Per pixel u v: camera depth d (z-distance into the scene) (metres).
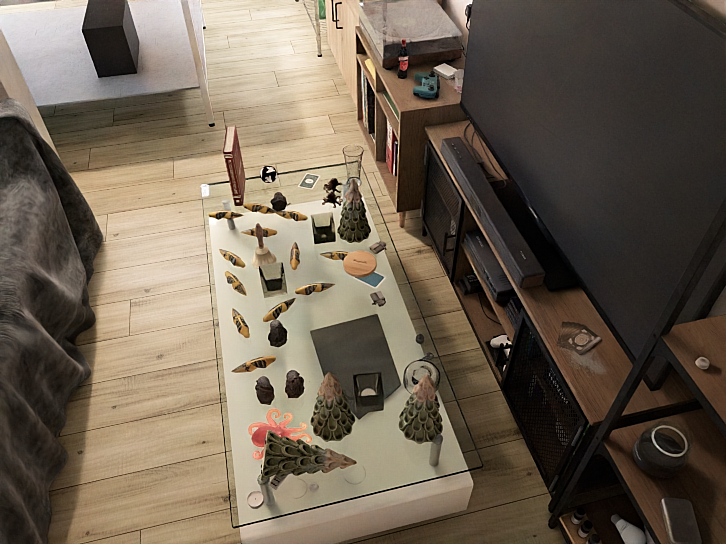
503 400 2.106
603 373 1.516
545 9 1.549
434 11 2.834
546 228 1.758
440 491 1.593
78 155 3.146
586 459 1.488
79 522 1.829
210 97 3.533
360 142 3.198
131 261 2.601
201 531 1.807
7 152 2.266
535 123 1.711
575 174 1.550
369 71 2.719
